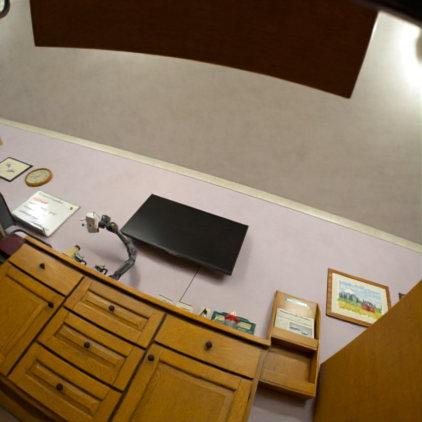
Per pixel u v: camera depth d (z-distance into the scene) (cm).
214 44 43.2
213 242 211.0
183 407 94.4
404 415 64.4
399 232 249.5
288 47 39.5
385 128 197.7
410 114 182.4
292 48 39.4
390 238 254.2
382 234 256.2
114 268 192.3
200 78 229.4
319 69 39.9
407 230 244.4
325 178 246.9
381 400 79.6
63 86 282.6
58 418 83.1
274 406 131.5
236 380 105.5
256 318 176.1
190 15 41.1
